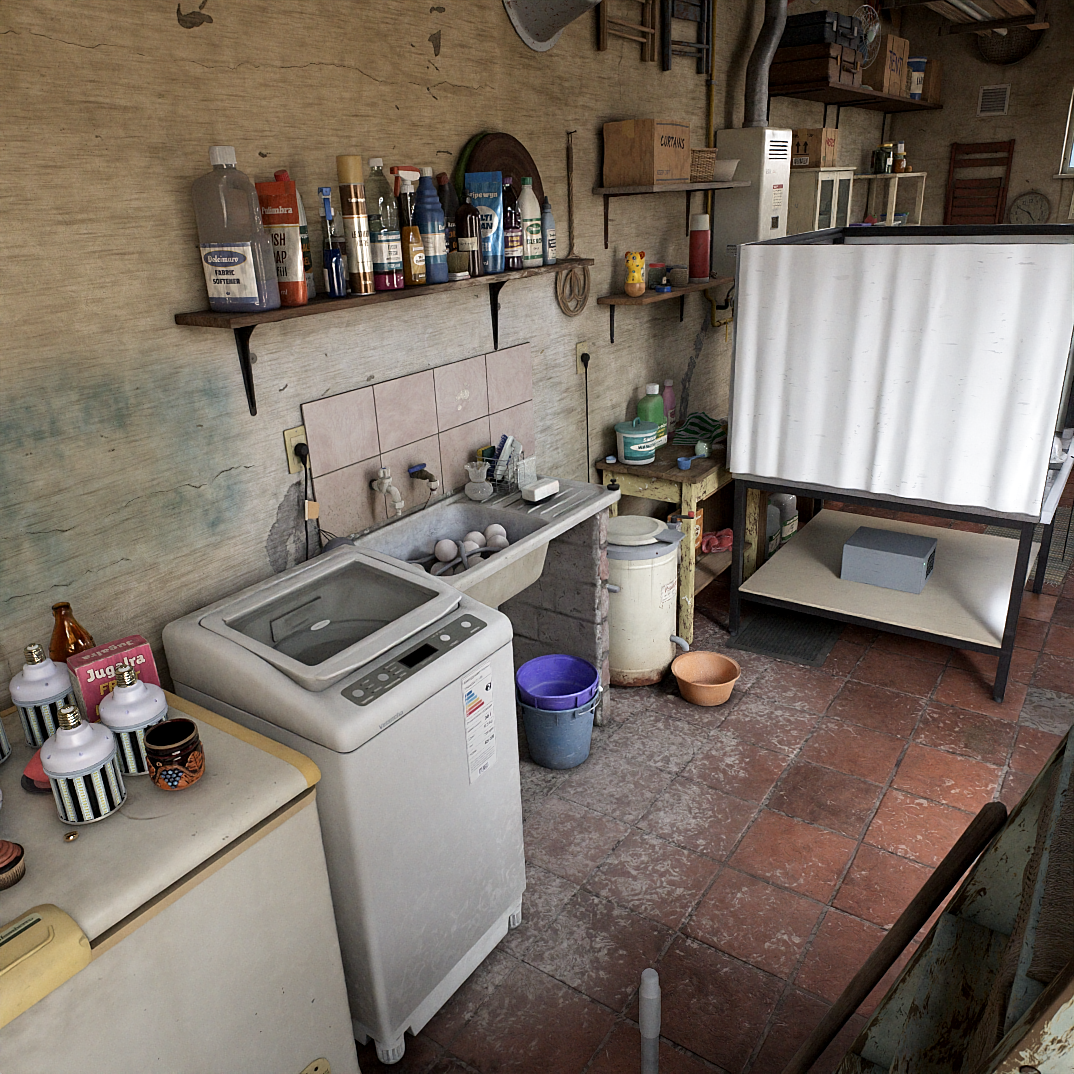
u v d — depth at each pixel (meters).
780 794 2.775
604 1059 1.958
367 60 2.299
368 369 2.499
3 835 1.375
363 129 2.329
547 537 2.550
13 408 1.732
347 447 2.470
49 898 1.247
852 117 5.537
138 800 1.443
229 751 1.561
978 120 5.939
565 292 3.233
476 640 1.921
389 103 2.387
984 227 3.660
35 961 1.143
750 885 2.422
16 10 1.613
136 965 1.294
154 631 2.081
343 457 2.464
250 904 1.460
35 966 1.139
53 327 1.767
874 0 5.485
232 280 1.933
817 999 2.080
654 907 2.362
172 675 1.910
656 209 3.695
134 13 1.788
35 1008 1.173
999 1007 0.610
